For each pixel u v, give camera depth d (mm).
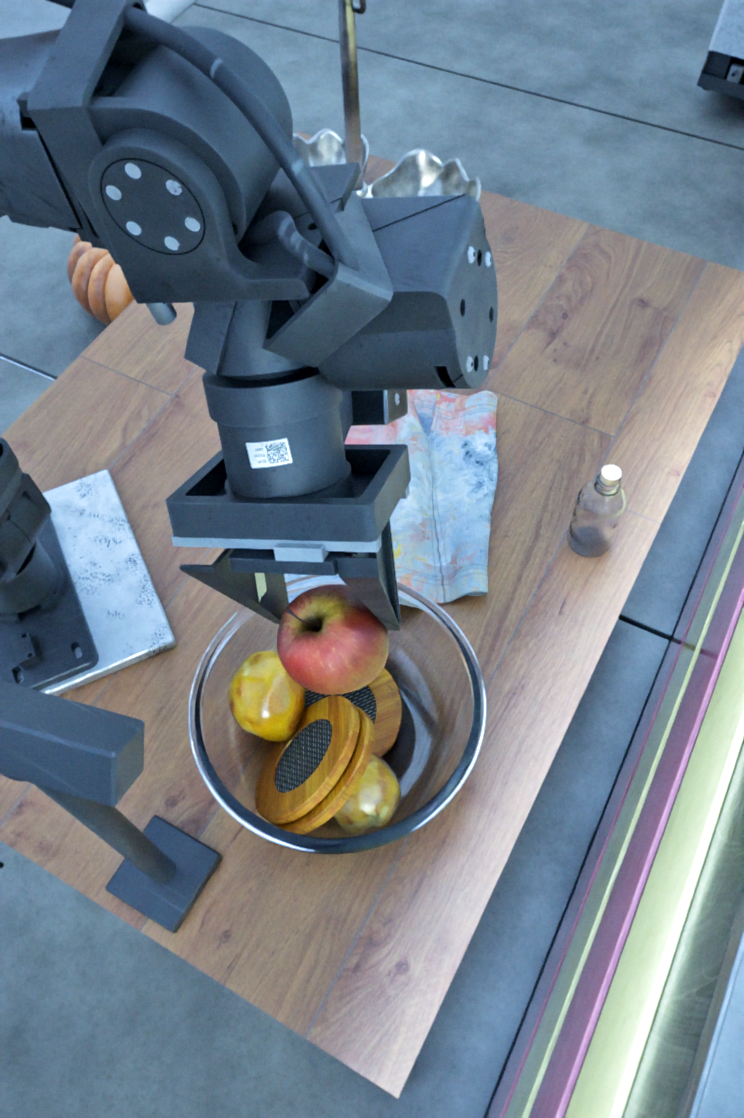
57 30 310
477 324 341
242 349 356
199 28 296
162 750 679
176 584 757
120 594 739
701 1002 443
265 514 386
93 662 700
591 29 2677
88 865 635
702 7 2726
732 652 787
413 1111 1225
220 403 371
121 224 303
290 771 615
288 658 459
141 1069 1260
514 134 2408
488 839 637
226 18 2767
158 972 1327
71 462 831
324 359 338
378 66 2602
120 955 1341
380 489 384
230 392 365
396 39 2677
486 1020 1281
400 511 755
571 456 819
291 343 328
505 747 673
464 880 623
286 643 461
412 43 2663
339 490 396
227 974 595
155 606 732
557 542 769
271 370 360
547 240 978
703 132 2390
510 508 790
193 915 615
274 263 310
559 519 782
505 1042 1266
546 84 2530
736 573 1007
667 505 787
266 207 333
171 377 885
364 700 680
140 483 816
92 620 727
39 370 1994
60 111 280
